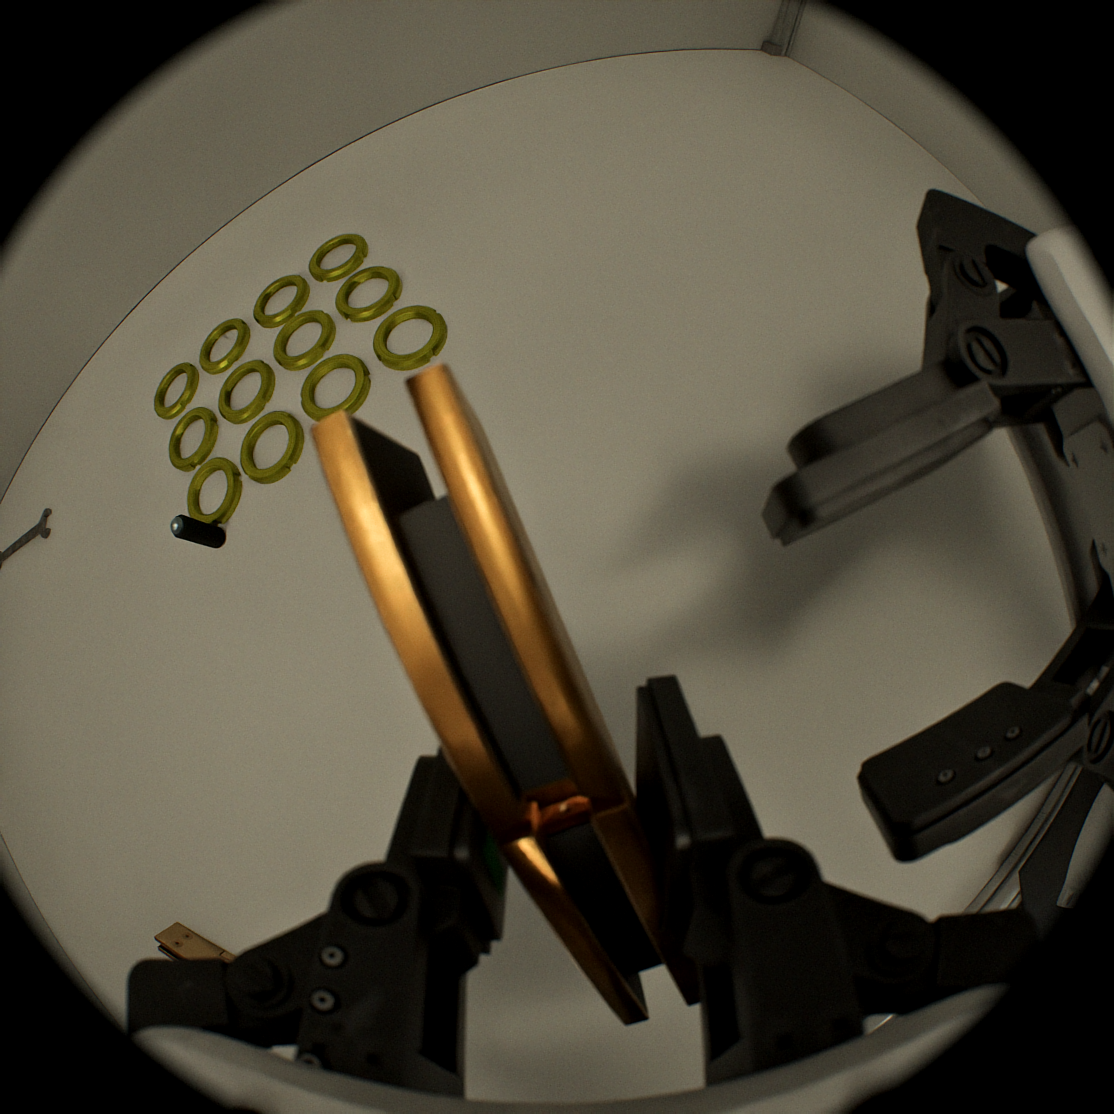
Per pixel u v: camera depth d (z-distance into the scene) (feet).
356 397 0.997
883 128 1.199
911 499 0.944
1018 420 0.191
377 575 0.189
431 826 0.183
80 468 1.063
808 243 1.057
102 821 0.898
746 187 1.095
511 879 0.869
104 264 0.881
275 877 0.878
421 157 1.157
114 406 1.085
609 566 0.951
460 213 1.101
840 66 1.122
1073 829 0.613
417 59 0.958
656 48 1.255
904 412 0.184
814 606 0.923
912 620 0.905
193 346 1.089
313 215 1.139
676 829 0.175
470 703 0.199
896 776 0.199
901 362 0.995
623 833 0.201
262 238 1.140
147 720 0.941
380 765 0.913
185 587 0.984
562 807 0.231
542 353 1.021
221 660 0.955
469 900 0.187
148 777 0.918
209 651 0.959
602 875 0.218
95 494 1.043
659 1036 0.778
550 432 0.994
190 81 0.521
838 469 0.175
